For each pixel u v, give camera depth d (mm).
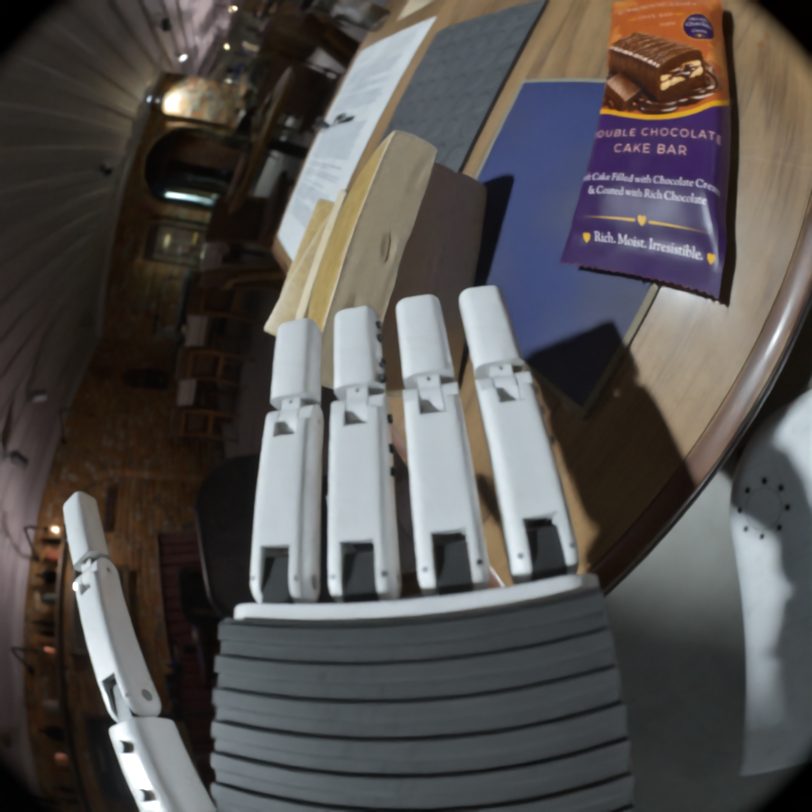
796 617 228
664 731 548
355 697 52
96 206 3868
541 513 77
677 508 124
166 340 6815
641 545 134
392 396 213
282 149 1886
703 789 369
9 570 1959
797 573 246
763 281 96
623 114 117
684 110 91
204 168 9680
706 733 455
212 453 5068
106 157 3413
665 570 688
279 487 91
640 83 106
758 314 99
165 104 4105
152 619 2751
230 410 4973
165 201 5575
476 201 220
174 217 5547
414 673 53
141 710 60
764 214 90
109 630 73
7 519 2145
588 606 55
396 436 288
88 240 3970
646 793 491
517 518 78
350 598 75
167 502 4130
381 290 186
